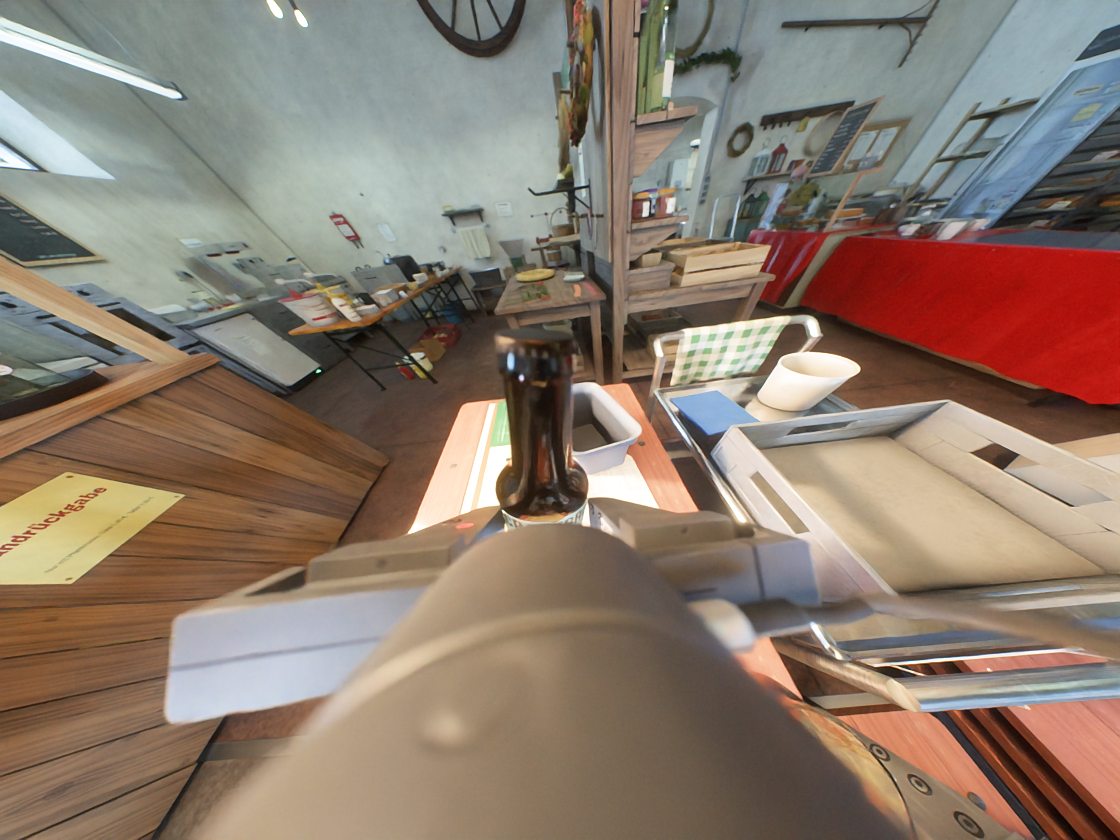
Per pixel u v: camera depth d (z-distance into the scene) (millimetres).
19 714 501
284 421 1053
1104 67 1727
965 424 356
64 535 576
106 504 633
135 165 2197
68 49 1526
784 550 67
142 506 683
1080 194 2126
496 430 593
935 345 1581
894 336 1783
